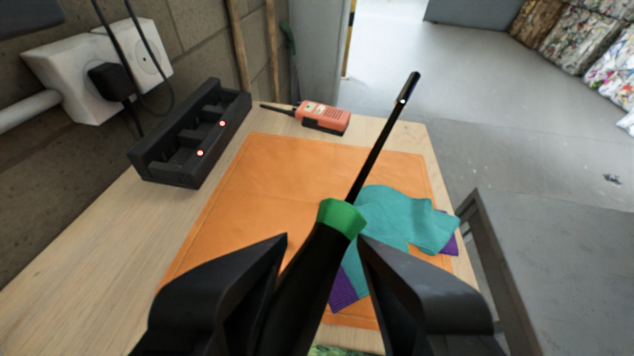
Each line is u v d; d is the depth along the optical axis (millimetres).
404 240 322
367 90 2676
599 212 383
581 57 3487
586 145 2235
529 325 260
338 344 239
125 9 344
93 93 285
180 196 351
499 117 2483
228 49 655
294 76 1434
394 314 99
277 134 478
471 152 2004
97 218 315
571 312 269
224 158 416
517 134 2272
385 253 102
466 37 4734
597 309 273
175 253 290
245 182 380
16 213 255
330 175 406
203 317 63
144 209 330
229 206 345
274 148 445
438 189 406
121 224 312
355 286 277
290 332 106
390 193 384
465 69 3425
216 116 449
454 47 4168
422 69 3282
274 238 124
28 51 243
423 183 411
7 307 238
